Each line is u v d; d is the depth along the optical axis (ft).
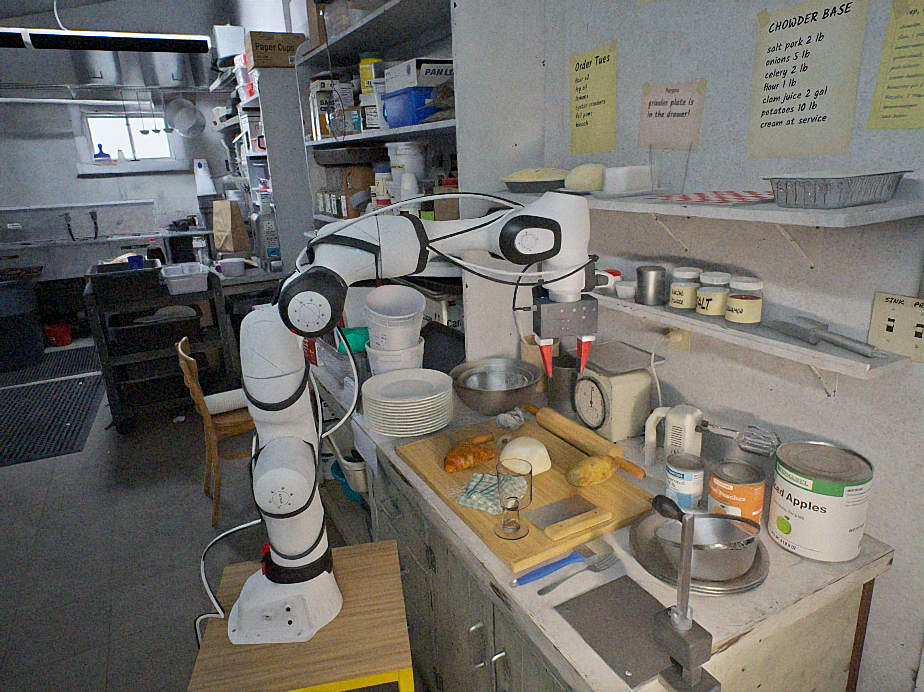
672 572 3.675
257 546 8.433
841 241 3.844
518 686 3.994
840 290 3.902
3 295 15.704
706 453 5.131
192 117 20.527
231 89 20.065
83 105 19.040
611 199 4.477
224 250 15.377
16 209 18.956
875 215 3.056
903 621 3.944
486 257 6.354
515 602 3.565
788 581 3.636
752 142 4.254
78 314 18.977
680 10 4.600
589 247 5.998
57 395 14.464
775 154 4.121
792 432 4.382
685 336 5.083
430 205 7.350
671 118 4.833
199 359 13.536
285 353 3.430
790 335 3.986
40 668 6.598
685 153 4.778
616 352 5.547
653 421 4.774
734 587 3.390
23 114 18.485
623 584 3.639
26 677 6.496
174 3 19.546
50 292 19.883
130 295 11.382
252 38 12.591
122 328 11.636
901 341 3.627
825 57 3.740
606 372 5.078
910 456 3.717
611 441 5.333
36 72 18.391
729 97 4.358
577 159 5.928
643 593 3.561
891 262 3.615
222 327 12.426
